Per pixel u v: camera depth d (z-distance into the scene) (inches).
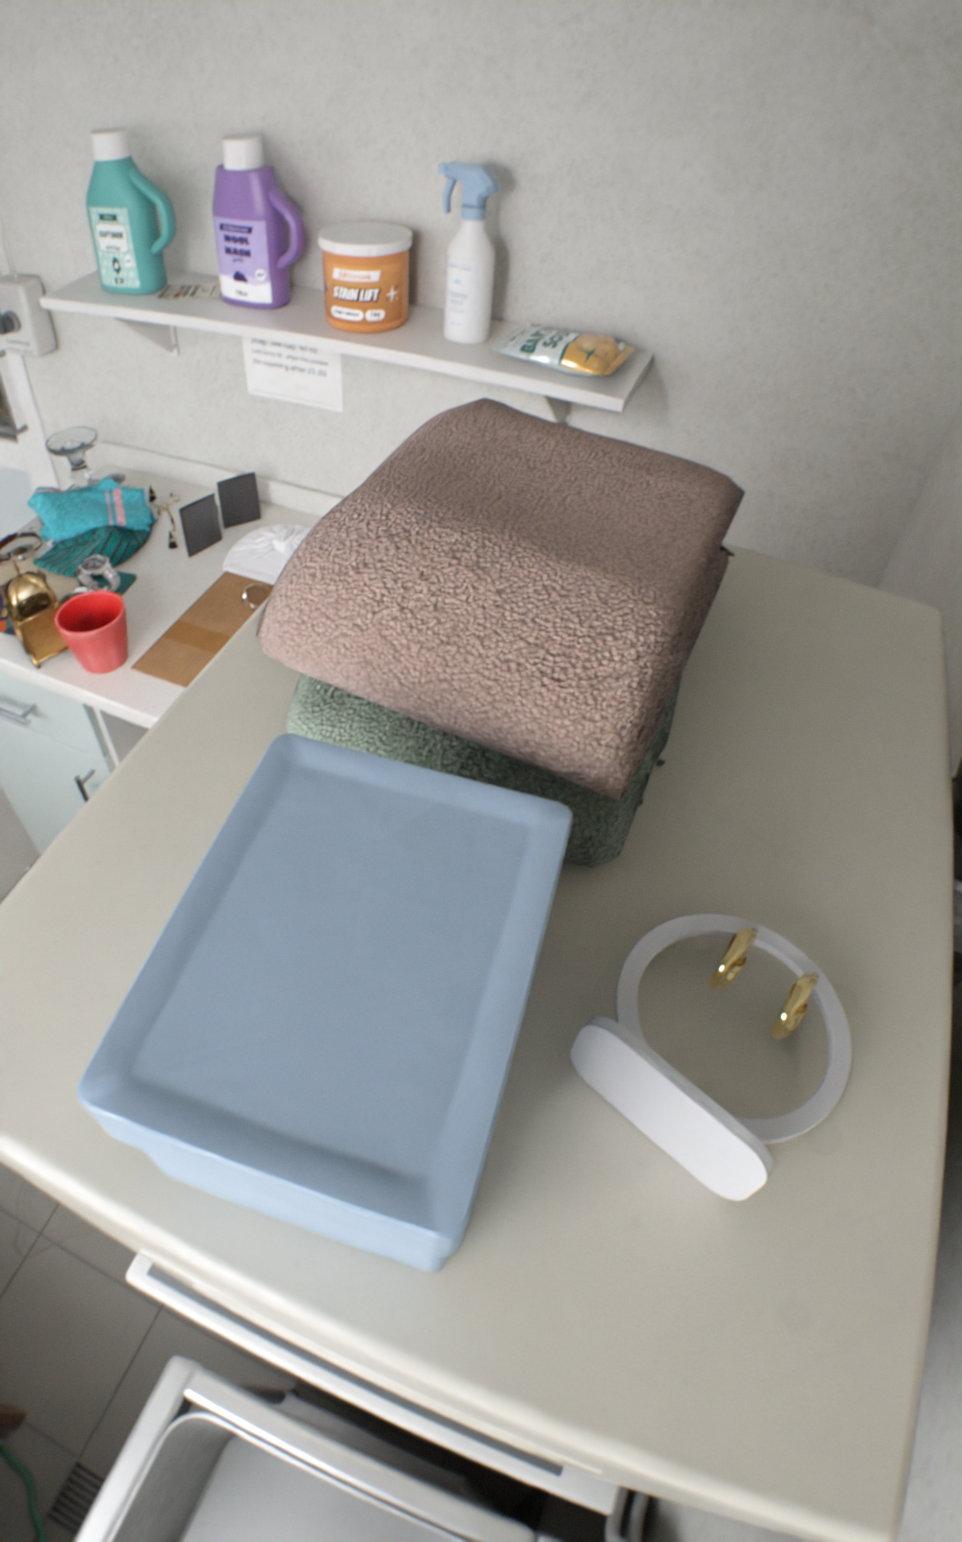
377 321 43.78
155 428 62.73
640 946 12.10
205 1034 8.34
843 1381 8.84
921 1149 10.79
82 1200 10.18
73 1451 49.15
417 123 40.14
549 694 11.31
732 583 19.46
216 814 14.31
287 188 45.30
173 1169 9.54
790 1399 8.73
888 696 17.07
